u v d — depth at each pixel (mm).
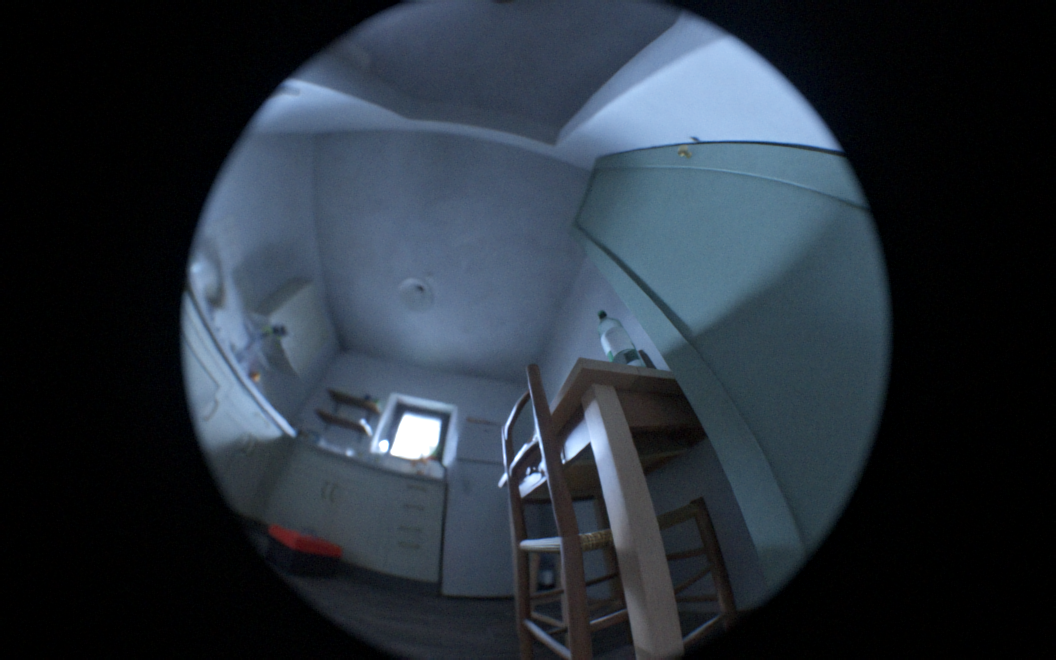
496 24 671
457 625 411
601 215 889
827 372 129
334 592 334
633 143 587
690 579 208
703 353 347
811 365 153
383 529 938
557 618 519
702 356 348
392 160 1311
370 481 1160
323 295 1930
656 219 528
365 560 715
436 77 929
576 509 1264
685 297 412
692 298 392
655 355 982
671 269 462
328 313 2096
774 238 214
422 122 952
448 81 973
